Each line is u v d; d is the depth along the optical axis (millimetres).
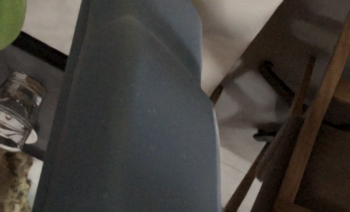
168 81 75
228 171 3068
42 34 494
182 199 65
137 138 62
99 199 55
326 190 1284
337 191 1287
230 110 2479
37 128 1102
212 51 411
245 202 3365
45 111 1005
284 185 1239
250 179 2466
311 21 1784
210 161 75
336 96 1377
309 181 1291
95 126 63
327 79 1361
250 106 2381
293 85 2123
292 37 1887
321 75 2002
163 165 64
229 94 2365
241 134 2633
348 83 1390
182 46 87
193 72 87
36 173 4711
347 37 1380
